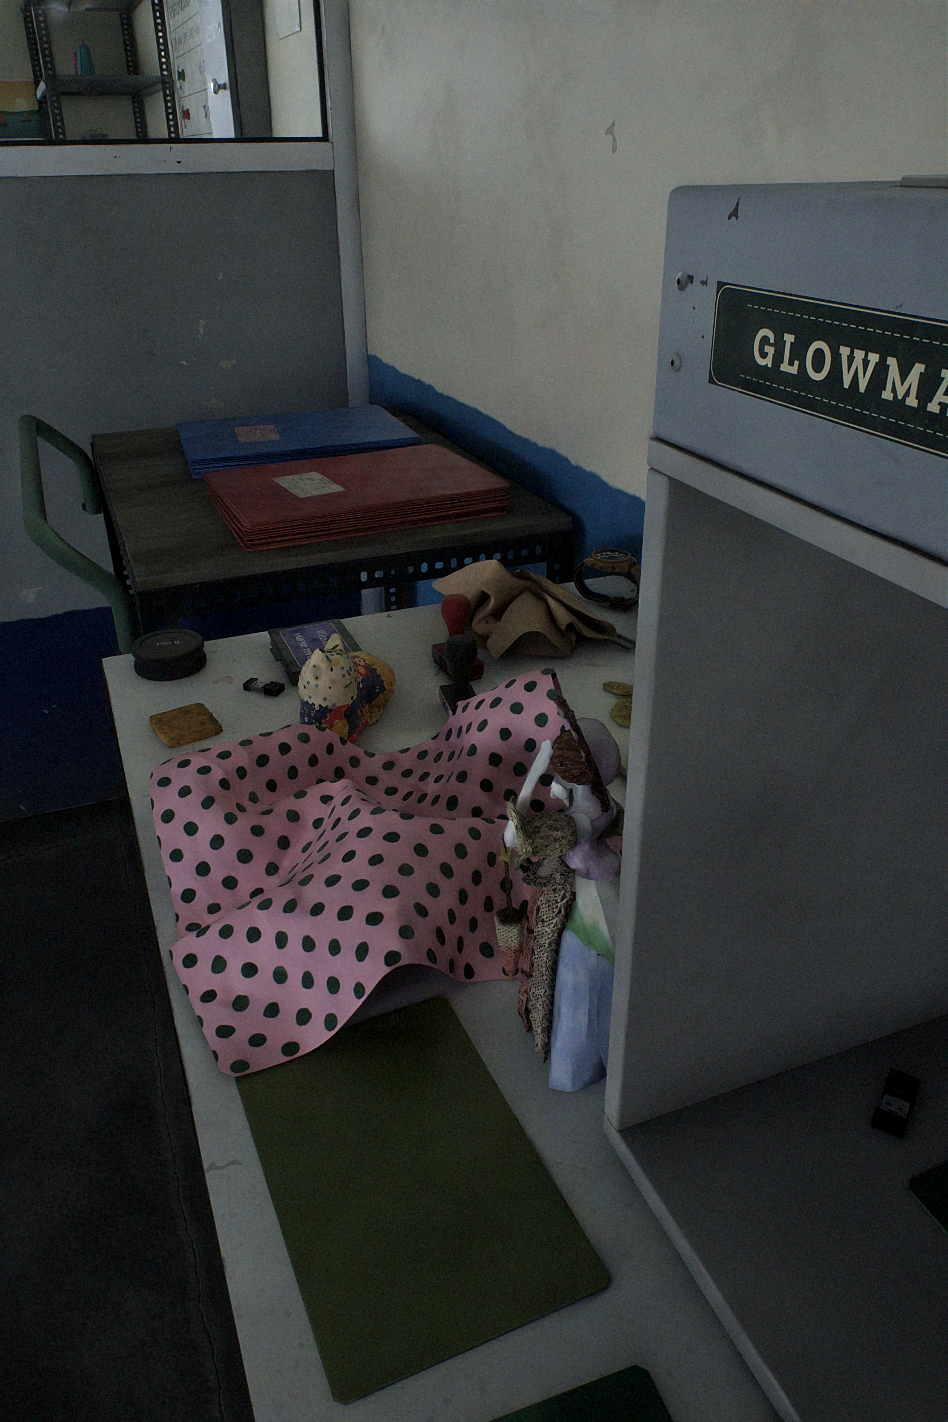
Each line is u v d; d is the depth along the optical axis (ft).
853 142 2.604
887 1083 1.749
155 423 6.526
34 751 7.160
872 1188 1.601
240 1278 1.555
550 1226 1.618
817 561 1.329
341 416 5.628
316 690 2.800
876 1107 1.705
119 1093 5.183
